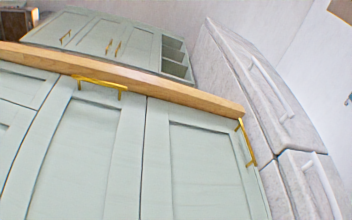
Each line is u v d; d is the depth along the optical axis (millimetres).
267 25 1655
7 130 219
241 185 394
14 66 320
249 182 400
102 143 326
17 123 242
